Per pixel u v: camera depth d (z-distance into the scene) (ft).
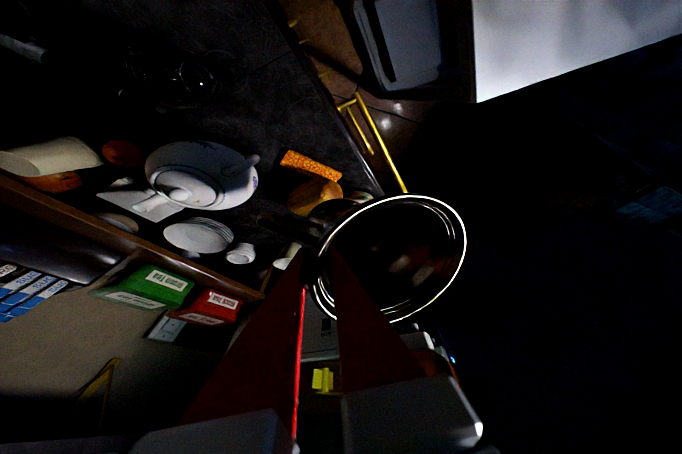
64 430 1.189
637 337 3.280
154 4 0.800
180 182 0.946
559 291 4.192
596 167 2.817
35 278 0.925
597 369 3.163
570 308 3.899
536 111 3.865
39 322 1.285
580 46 0.867
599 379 3.077
